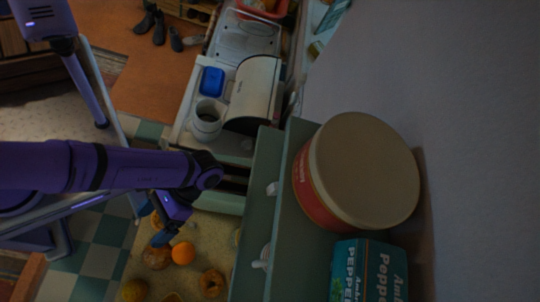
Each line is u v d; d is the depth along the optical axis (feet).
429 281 1.150
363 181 1.195
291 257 1.257
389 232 1.466
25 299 4.711
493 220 0.966
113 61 7.075
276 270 1.214
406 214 1.187
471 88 1.199
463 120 1.198
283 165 1.455
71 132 3.139
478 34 1.233
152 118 6.778
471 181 1.088
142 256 2.921
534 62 0.964
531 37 0.995
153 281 2.964
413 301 1.199
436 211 1.212
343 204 1.120
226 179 3.017
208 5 7.921
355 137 1.281
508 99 1.025
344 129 1.281
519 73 1.008
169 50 7.733
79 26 7.212
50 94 3.241
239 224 3.486
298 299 1.191
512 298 0.841
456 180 1.156
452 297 1.034
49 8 1.622
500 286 0.885
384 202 1.182
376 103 1.928
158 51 7.614
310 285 1.230
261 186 2.296
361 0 2.649
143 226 3.156
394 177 1.254
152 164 1.612
